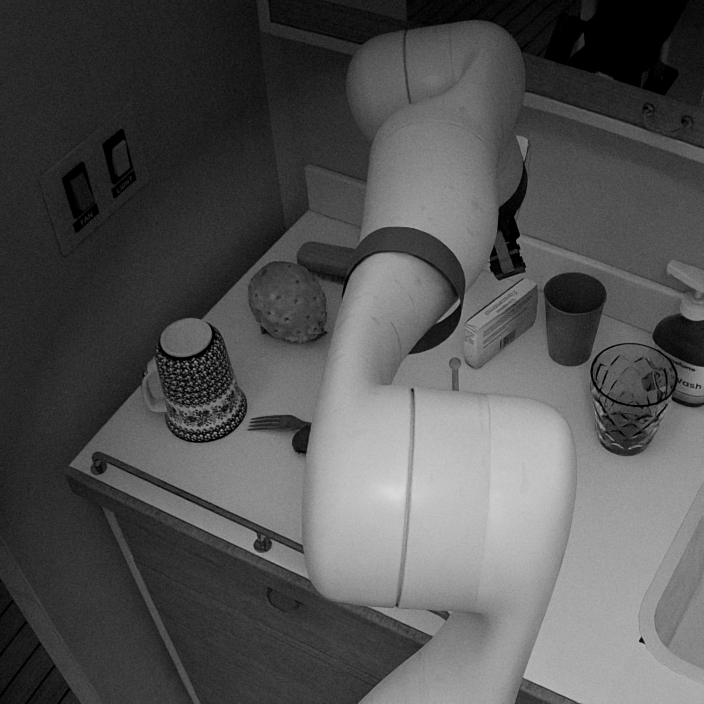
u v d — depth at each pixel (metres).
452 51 0.590
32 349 1.029
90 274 1.065
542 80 0.915
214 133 1.153
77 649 1.325
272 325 1.163
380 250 0.490
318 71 1.176
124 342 1.171
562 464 0.432
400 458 0.414
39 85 0.876
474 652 0.494
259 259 1.360
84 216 1.009
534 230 1.241
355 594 0.435
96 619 1.341
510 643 0.471
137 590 1.410
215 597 1.244
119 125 0.997
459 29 0.595
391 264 0.488
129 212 1.080
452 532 0.420
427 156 0.530
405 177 0.523
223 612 1.270
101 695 1.421
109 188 1.027
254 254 1.344
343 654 1.205
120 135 1.000
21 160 0.899
